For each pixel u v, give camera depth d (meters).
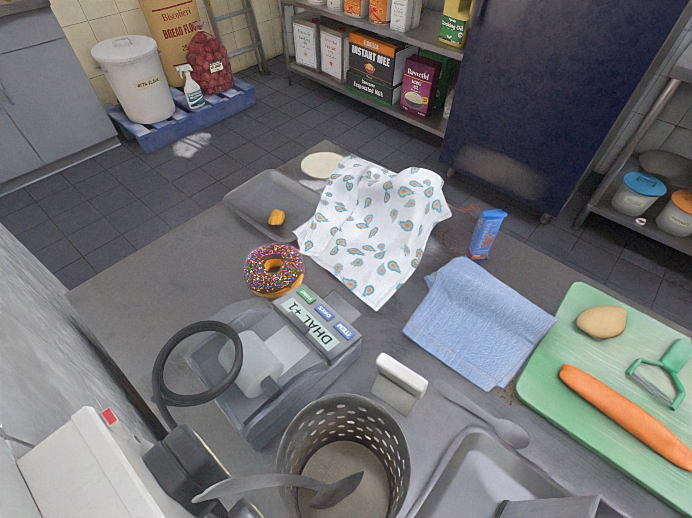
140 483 0.168
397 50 2.229
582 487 0.446
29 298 0.478
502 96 1.658
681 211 1.612
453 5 1.866
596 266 1.806
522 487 0.443
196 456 0.199
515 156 1.781
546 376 0.521
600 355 0.543
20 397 0.231
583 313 0.565
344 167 0.841
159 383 0.375
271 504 0.431
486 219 0.590
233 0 2.813
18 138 1.956
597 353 0.545
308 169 0.838
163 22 2.365
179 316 0.592
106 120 2.229
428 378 0.531
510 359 0.544
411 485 0.445
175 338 0.404
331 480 0.446
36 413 0.234
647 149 2.051
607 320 0.550
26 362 0.288
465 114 1.830
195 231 0.714
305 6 2.424
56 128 2.060
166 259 0.668
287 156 2.365
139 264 0.660
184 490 0.196
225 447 0.469
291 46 3.313
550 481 0.428
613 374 0.525
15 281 0.480
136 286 0.629
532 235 1.937
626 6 1.218
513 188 1.888
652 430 0.451
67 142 2.135
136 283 0.633
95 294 0.617
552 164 1.683
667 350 0.540
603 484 0.448
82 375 0.416
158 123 2.341
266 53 3.270
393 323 0.588
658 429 0.449
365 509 0.428
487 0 1.479
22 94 1.876
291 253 0.614
